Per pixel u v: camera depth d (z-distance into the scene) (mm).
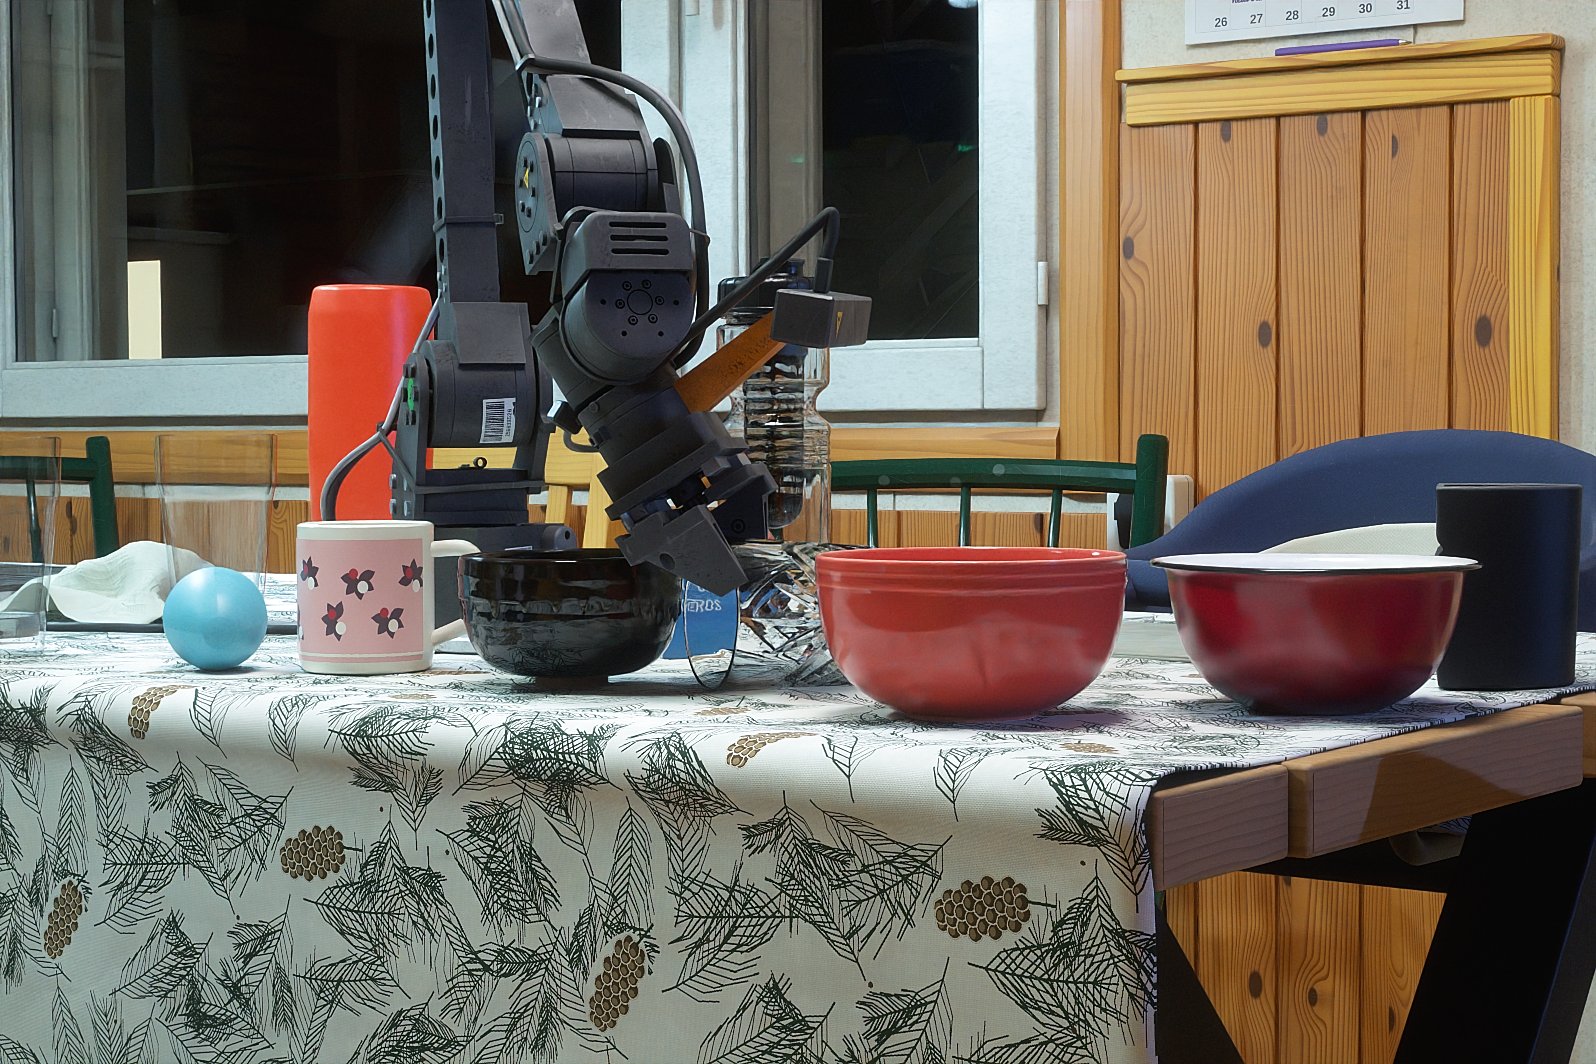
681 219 1400
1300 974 2718
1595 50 2531
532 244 1467
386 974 1337
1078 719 1309
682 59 3129
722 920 1205
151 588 1980
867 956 1157
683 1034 1222
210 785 1412
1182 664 1604
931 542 2945
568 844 1261
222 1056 1415
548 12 1553
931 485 2727
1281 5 2700
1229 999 2763
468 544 1584
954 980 1130
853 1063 1163
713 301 3088
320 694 1406
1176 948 1218
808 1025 1178
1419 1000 1575
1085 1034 1092
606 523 2880
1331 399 2677
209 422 3589
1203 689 1456
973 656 1259
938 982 1135
